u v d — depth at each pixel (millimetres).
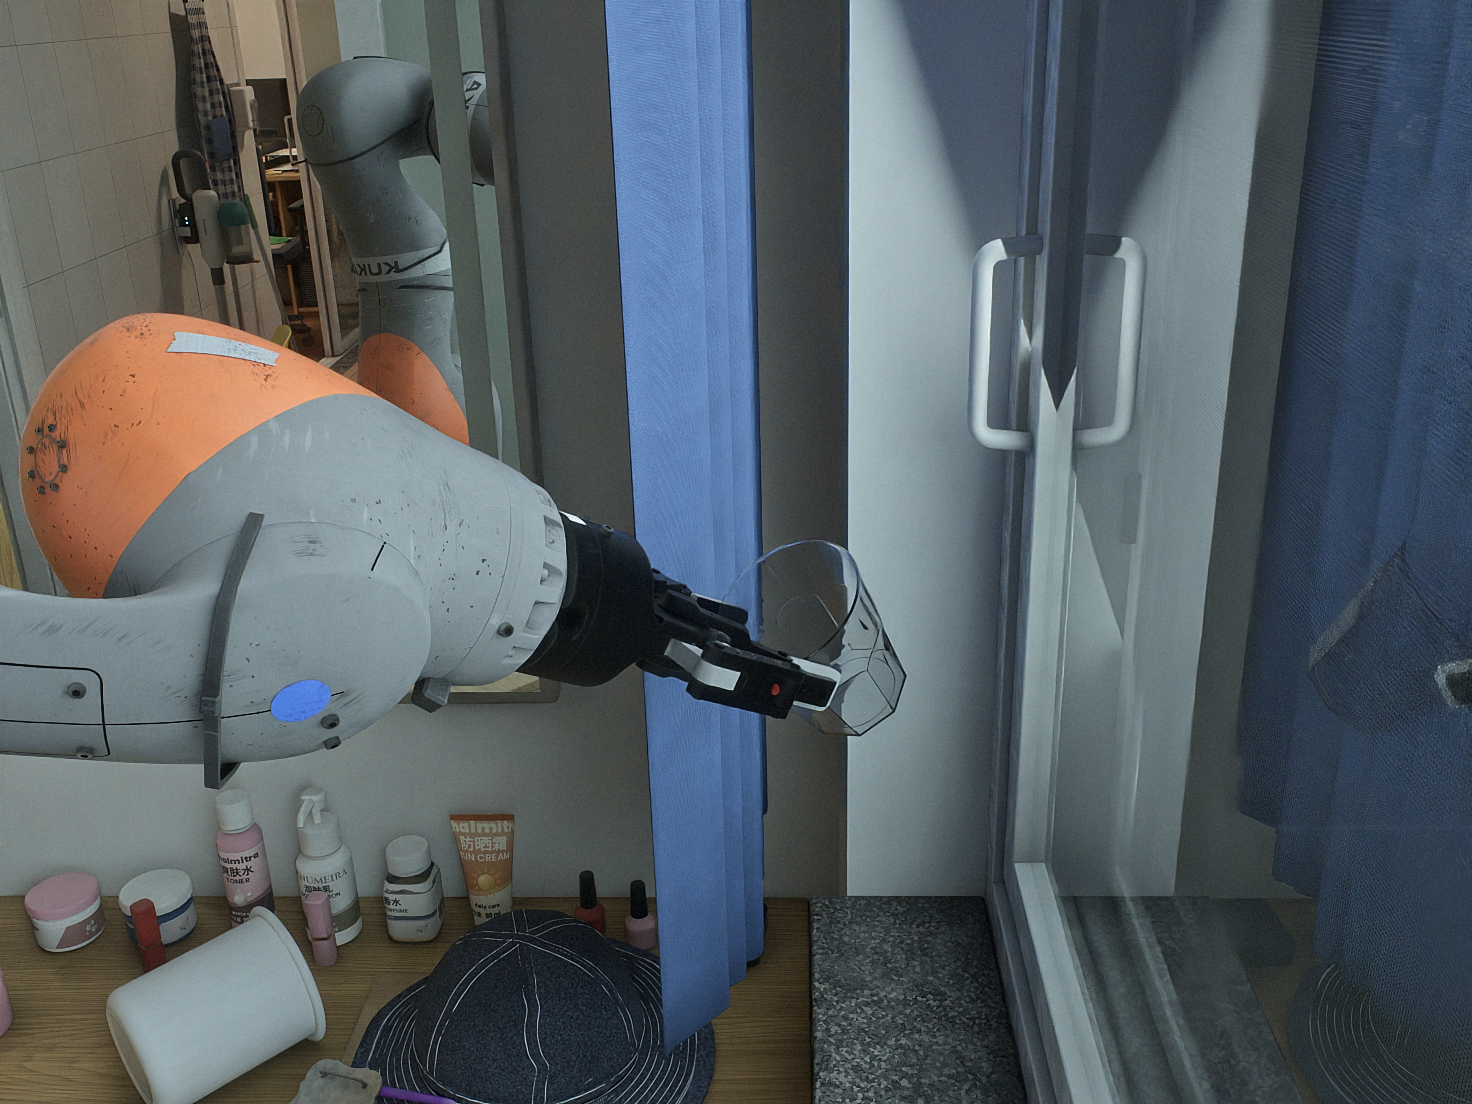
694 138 744
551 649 611
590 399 1218
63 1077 1192
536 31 1106
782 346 1193
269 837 1404
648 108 712
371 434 520
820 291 1174
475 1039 1090
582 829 1385
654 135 719
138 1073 1133
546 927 1161
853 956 1062
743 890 963
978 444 989
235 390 498
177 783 1385
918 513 1011
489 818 1314
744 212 818
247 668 471
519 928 1157
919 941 1076
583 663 626
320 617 477
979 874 1124
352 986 1291
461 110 1099
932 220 932
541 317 1193
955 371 970
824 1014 1003
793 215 1151
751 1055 1193
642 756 1350
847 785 1099
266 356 518
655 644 639
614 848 1391
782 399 1211
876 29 889
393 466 522
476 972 1117
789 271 1169
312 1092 1143
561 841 1391
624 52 691
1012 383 953
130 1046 1118
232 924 1359
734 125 791
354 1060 1189
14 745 472
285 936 1169
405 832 1395
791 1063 1183
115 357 499
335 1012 1258
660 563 798
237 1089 1173
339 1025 1242
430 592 538
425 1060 1120
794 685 653
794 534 1257
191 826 1403
